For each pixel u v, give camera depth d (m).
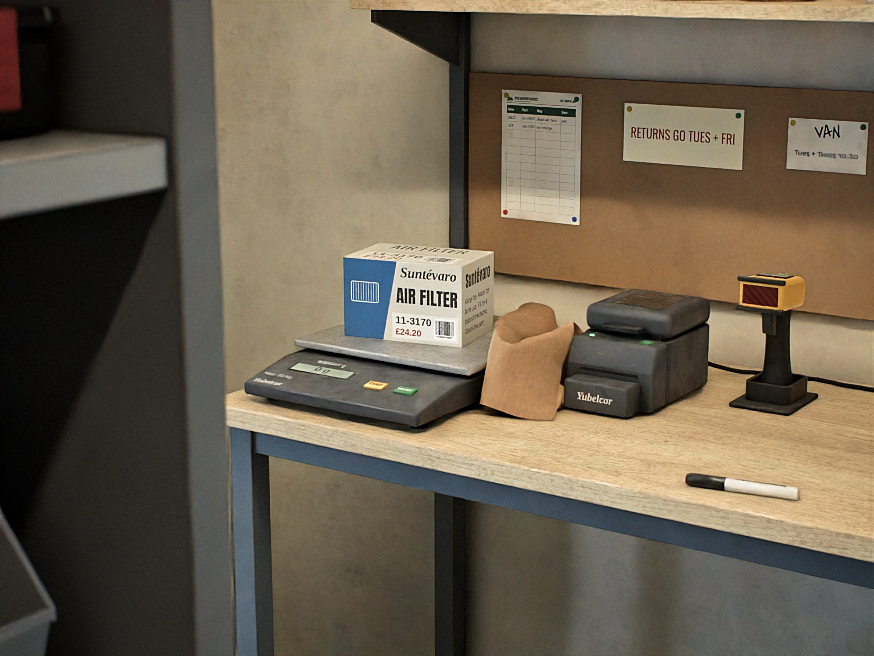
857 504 1.902
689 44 2.473
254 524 2.369
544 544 2.804
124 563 0.768
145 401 0.738
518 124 2.648
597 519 2.036
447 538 2.840
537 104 2.620
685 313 2.304
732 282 2.491
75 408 0.766
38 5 0.701
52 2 0.722
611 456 2.080
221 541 0.757
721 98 2.442
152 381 0.733
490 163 2.695
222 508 0.755
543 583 2.821
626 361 2.262
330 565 3.092
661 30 2.494
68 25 0.719
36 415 0.782
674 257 2.538
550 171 2.631
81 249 0.743
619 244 2.588
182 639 0.755
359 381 2.277
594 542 2.745
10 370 0.787
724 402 2.321
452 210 2.748
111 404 0.751
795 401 2.296
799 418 2.243
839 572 1.865
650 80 2.521
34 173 0.639
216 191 0.723
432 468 2.123
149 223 0.715
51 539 0.794
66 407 0.769
